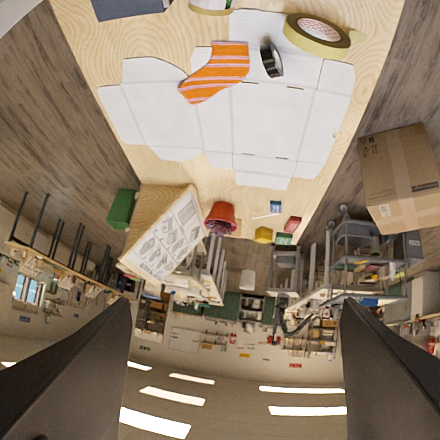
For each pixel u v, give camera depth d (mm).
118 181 2891
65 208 3990
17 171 2993
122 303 88
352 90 454
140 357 8341
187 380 6526
